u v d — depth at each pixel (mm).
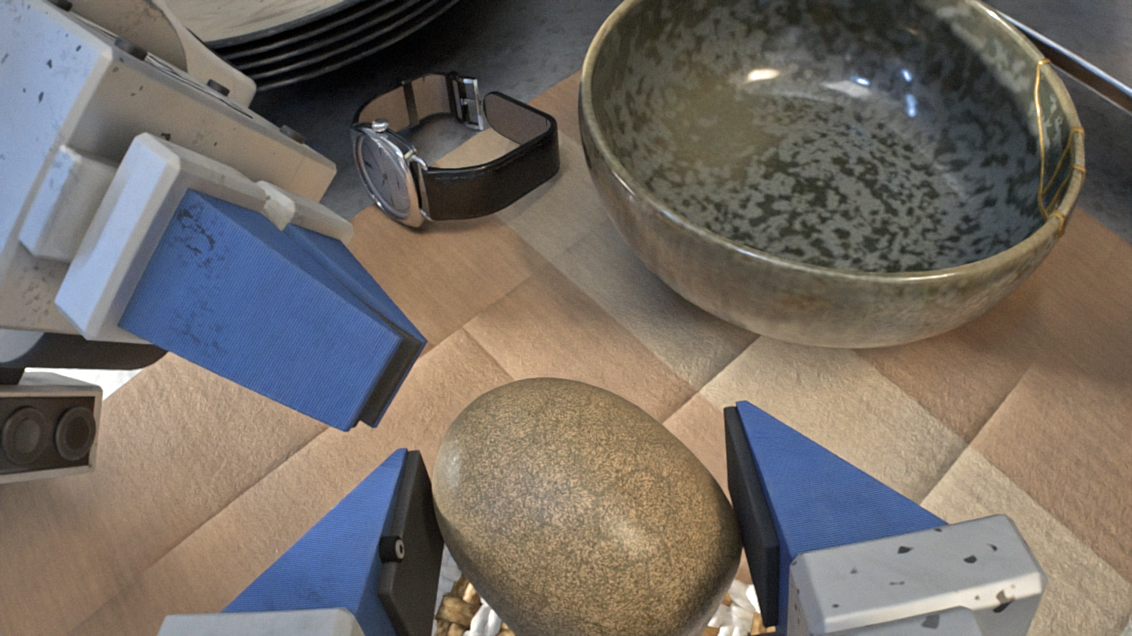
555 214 290
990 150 250
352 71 362
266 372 117
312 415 120
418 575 106
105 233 106
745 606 198
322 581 92
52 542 233
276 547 227
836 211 260
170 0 361
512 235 287
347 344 119
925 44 266
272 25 310
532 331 262
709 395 243
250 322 115
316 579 93
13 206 102
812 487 94
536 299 270
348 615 82
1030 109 230
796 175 271
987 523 77
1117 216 271
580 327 261
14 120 103
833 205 262
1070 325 242
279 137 149
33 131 102
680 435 236
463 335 264
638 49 266
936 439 226
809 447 101
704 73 288
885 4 268
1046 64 217
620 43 254
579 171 302
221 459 246
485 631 202
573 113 321
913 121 275
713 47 287
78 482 245
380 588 94
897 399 235
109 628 215
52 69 102
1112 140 294
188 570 225
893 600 71
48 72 102
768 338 252
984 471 218
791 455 100
